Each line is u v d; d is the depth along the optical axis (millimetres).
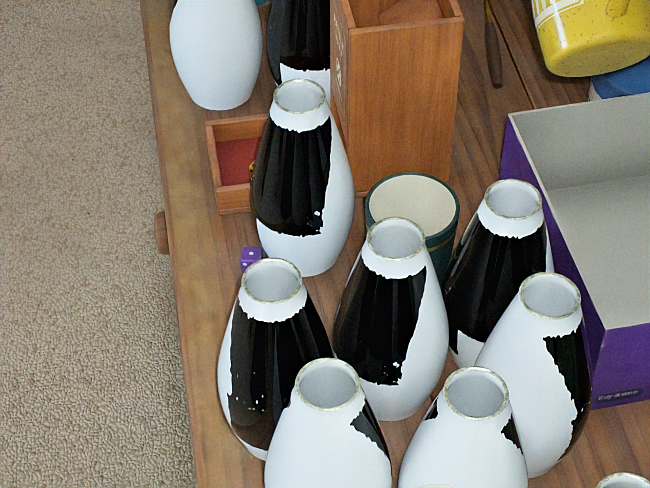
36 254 2141
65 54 2497
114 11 2588
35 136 2338
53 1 2612
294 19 995
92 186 2249
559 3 829
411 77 919
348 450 699
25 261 2131
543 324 724
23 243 2159
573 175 998
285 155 859
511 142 935
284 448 713
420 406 857
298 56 1013
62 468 1858
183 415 1918
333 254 933
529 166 900
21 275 2110
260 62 1061
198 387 884
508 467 704
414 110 945
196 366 896
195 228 986
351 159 972
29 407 1931
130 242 2158
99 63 2478
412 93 931
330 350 791
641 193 1002
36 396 1945
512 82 1099
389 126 953
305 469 707
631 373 842
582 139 968
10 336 2024
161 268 2118
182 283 948
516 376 750
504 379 758
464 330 836
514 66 1114
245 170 1019
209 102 1066
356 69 904
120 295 2079
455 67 919
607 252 961
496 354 759
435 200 914
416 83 925
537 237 787
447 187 896
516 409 763
